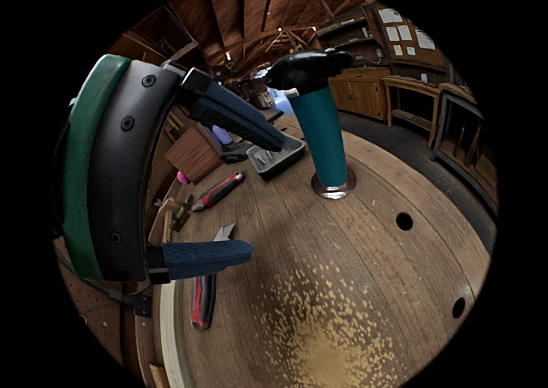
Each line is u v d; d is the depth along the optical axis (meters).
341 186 0.142
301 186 0.182
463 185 0.349
